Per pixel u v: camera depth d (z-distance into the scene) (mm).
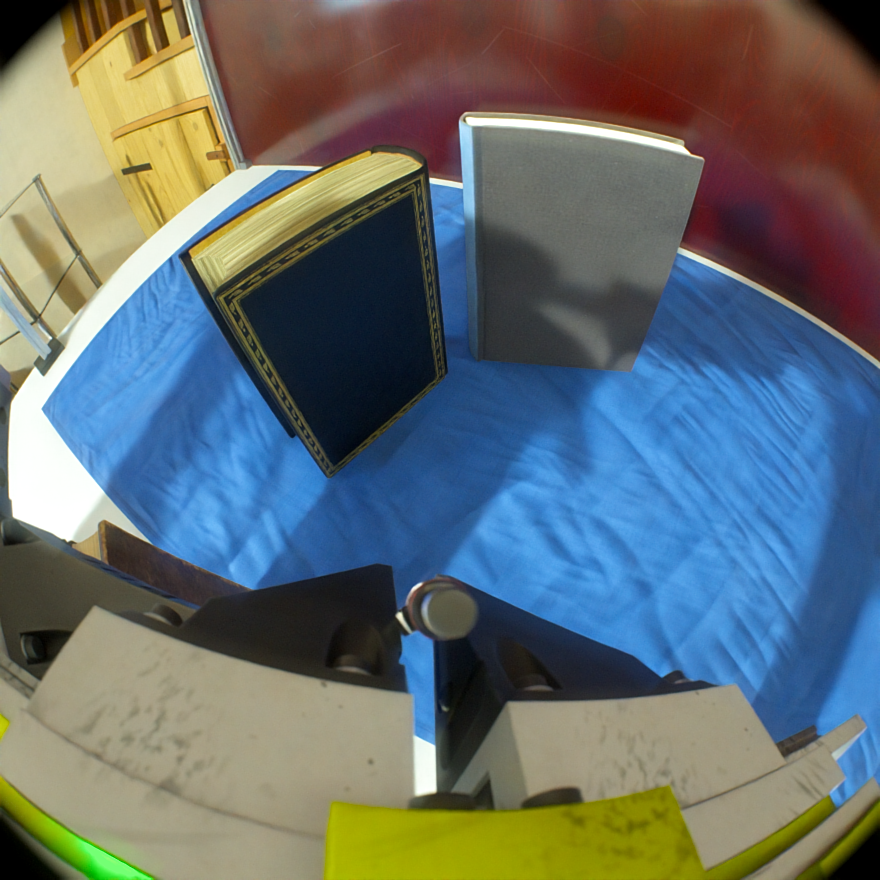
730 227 403
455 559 305
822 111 198
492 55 362
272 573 306
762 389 357
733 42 203
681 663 251
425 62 401
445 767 64
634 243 254
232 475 349
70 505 345
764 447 327
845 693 202
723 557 285
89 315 508
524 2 279
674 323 402
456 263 460
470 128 201
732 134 303
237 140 634
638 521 307
